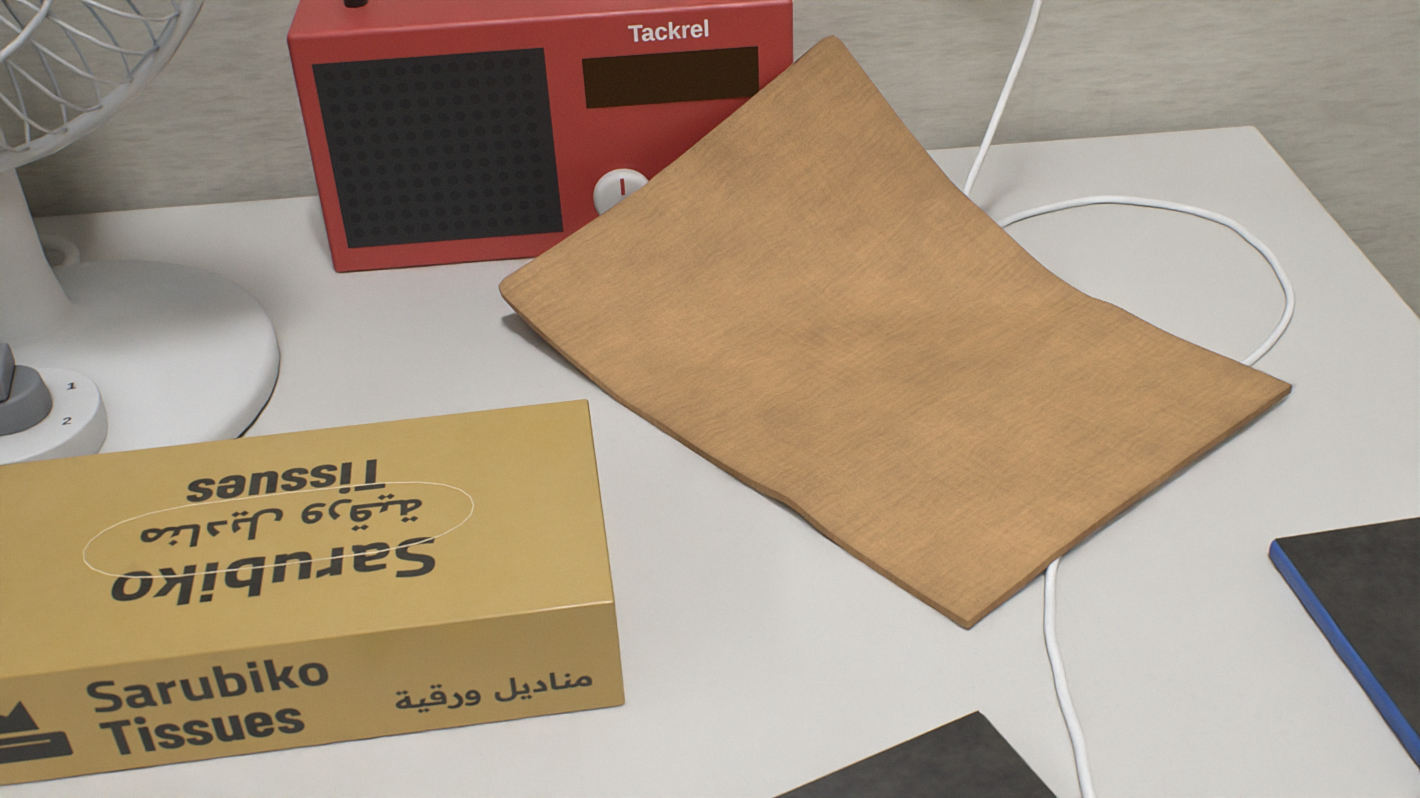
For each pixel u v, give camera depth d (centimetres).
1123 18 86.9
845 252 76.1
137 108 85.2
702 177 76.1
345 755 53.4
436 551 54.2
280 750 53.7
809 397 68.8
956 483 63.1
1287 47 88.7
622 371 70.6
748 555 61.0
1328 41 88.7
